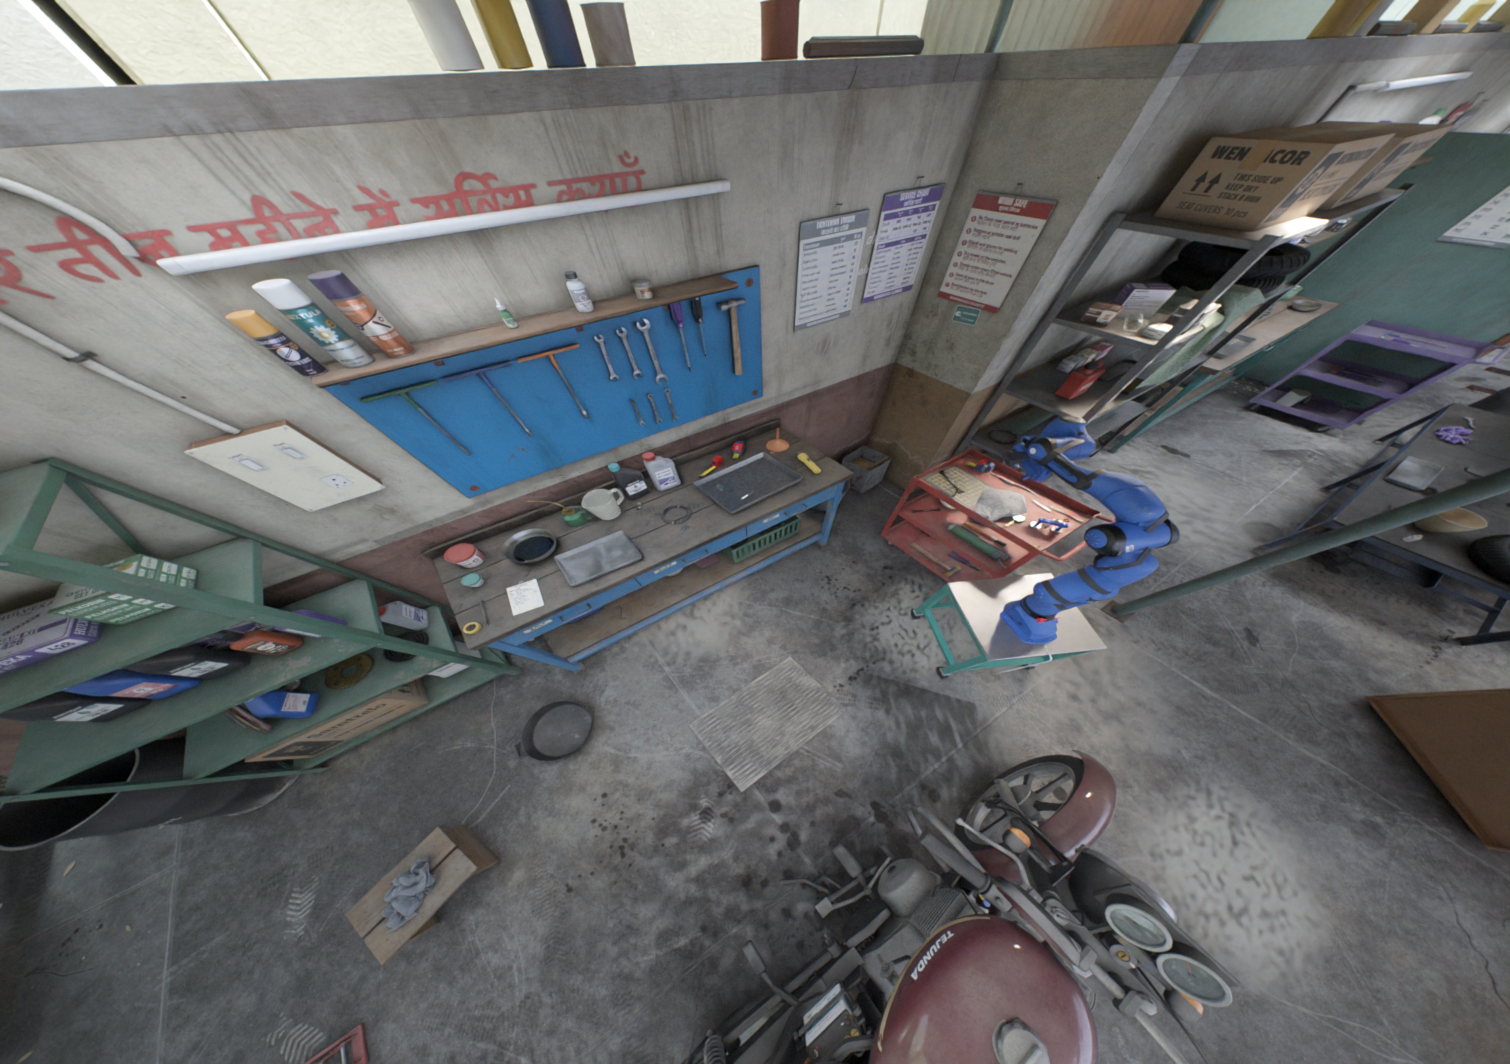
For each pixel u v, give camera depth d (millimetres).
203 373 855
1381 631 2048
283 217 748
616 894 1474
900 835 1563
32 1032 1296
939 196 1470
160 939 1430
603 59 816
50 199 611
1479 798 1506
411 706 1789
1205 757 1707
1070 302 1730
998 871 1161
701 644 2106
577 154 888
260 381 912
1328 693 1861
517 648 1514
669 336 1341
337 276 791
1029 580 1716
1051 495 1818
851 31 1158
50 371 750
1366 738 1736
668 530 1624
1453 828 1531
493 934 1414
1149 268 1878
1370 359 2958
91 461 873
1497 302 2480
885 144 1225
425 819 1640
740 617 2203
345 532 1310
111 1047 1271
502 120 794
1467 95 2266
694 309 1289
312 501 1136
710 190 1055
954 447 2474
